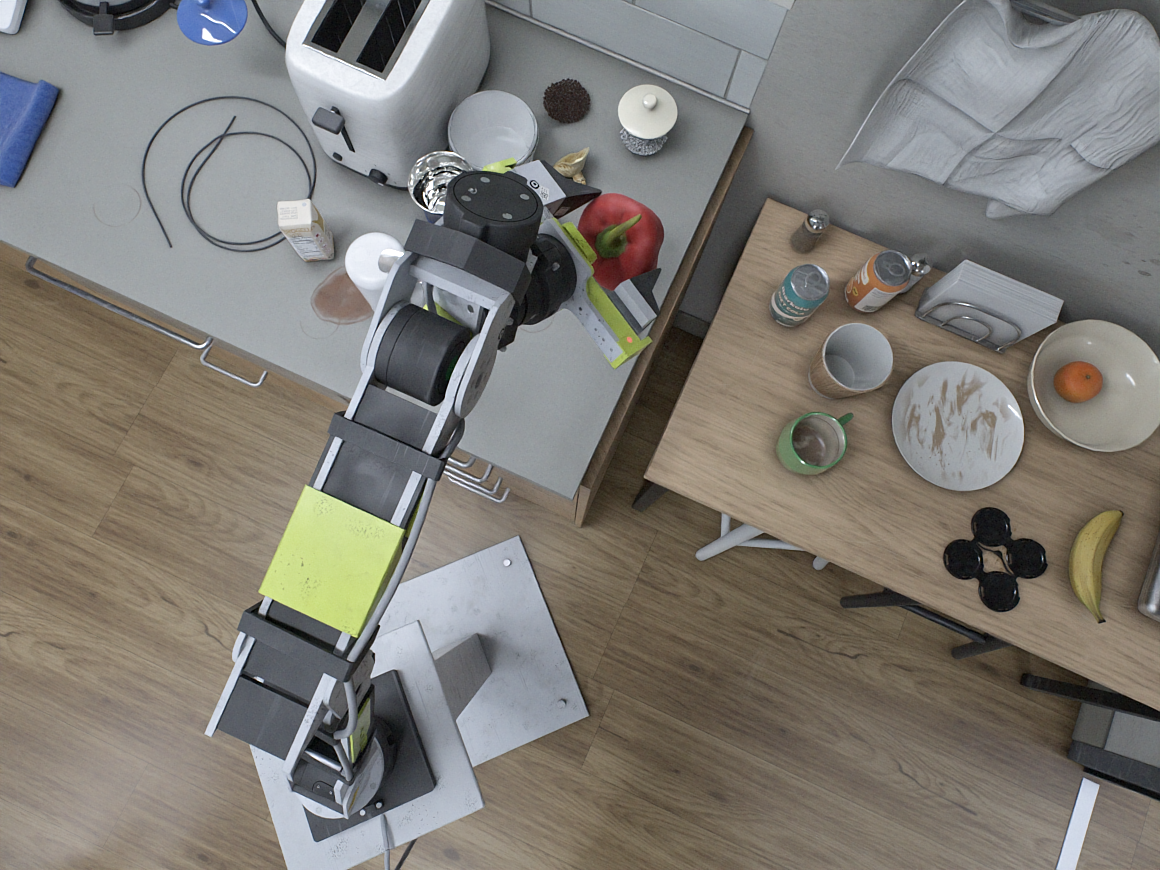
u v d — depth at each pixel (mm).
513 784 1737
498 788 1735
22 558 1804
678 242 1034
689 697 1783
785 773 1757
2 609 1781
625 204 639
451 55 925
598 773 1747
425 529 1841
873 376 1104
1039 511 1139
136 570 1805
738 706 1782
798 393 1164
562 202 612
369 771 782
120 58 1064
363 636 462
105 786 1715
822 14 871
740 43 966
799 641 1814
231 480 1851
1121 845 1748
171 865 1688
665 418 1909
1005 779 1768
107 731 1737
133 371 1896
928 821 1746
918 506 1136
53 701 1746
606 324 584
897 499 1137
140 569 1806
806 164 1132
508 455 973
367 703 606
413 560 1826
